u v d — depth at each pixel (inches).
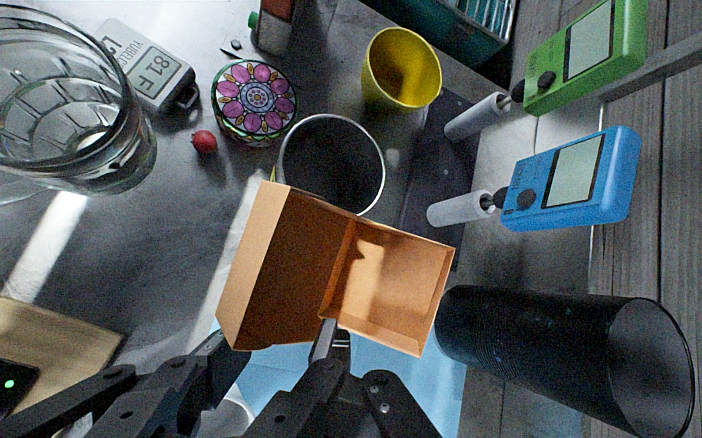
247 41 14.23
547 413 14.44
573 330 9.56
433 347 15.52
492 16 25.41
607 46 9.72
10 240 10.38
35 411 3.40
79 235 11.03
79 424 10.33
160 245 11.88
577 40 10.76
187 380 3.88
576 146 9.44
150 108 11.90
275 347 12.82
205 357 4.46
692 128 16.70
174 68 12.18
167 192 12.24
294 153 12.76
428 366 15.26
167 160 12.41
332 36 16.10
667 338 10.29
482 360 12.80
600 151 8.64
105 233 11.31
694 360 13.83
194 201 12.55
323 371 3.94
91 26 12.17
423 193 16.14
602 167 8.35
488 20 25.78
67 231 10.93
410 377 14.82
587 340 9.11
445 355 15.61
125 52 11.65
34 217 10.68
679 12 19.43
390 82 16.71
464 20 22.77
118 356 10.92
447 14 22.81
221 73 12.14
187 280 12.04
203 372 4.36
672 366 10.22
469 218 13.58
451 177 16.98
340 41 16.24
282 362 12.83
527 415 15.20
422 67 15.50
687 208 15.71
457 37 23.87
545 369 10.10
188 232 12.30
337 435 3.79
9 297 10.18
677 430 9.24
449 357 15.56
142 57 11.84
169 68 12.11
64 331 10.23
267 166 13.85
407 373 14.79
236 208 13.11
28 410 3.42
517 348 11.02
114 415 3.00
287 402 3.10
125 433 2.78
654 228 16.62
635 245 17.06
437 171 16.69
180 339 11.66
